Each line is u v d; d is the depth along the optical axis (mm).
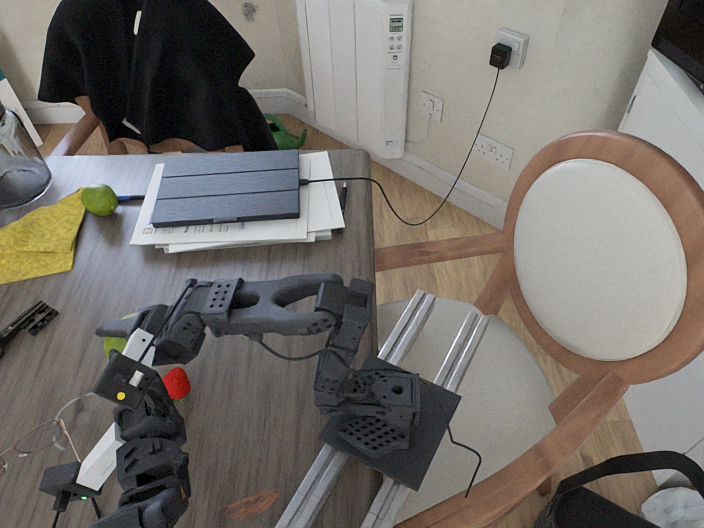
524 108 1618
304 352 794
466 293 1794
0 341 797
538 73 1520
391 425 657
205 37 1244
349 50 1840
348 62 1879
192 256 920
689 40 1122
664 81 1274
